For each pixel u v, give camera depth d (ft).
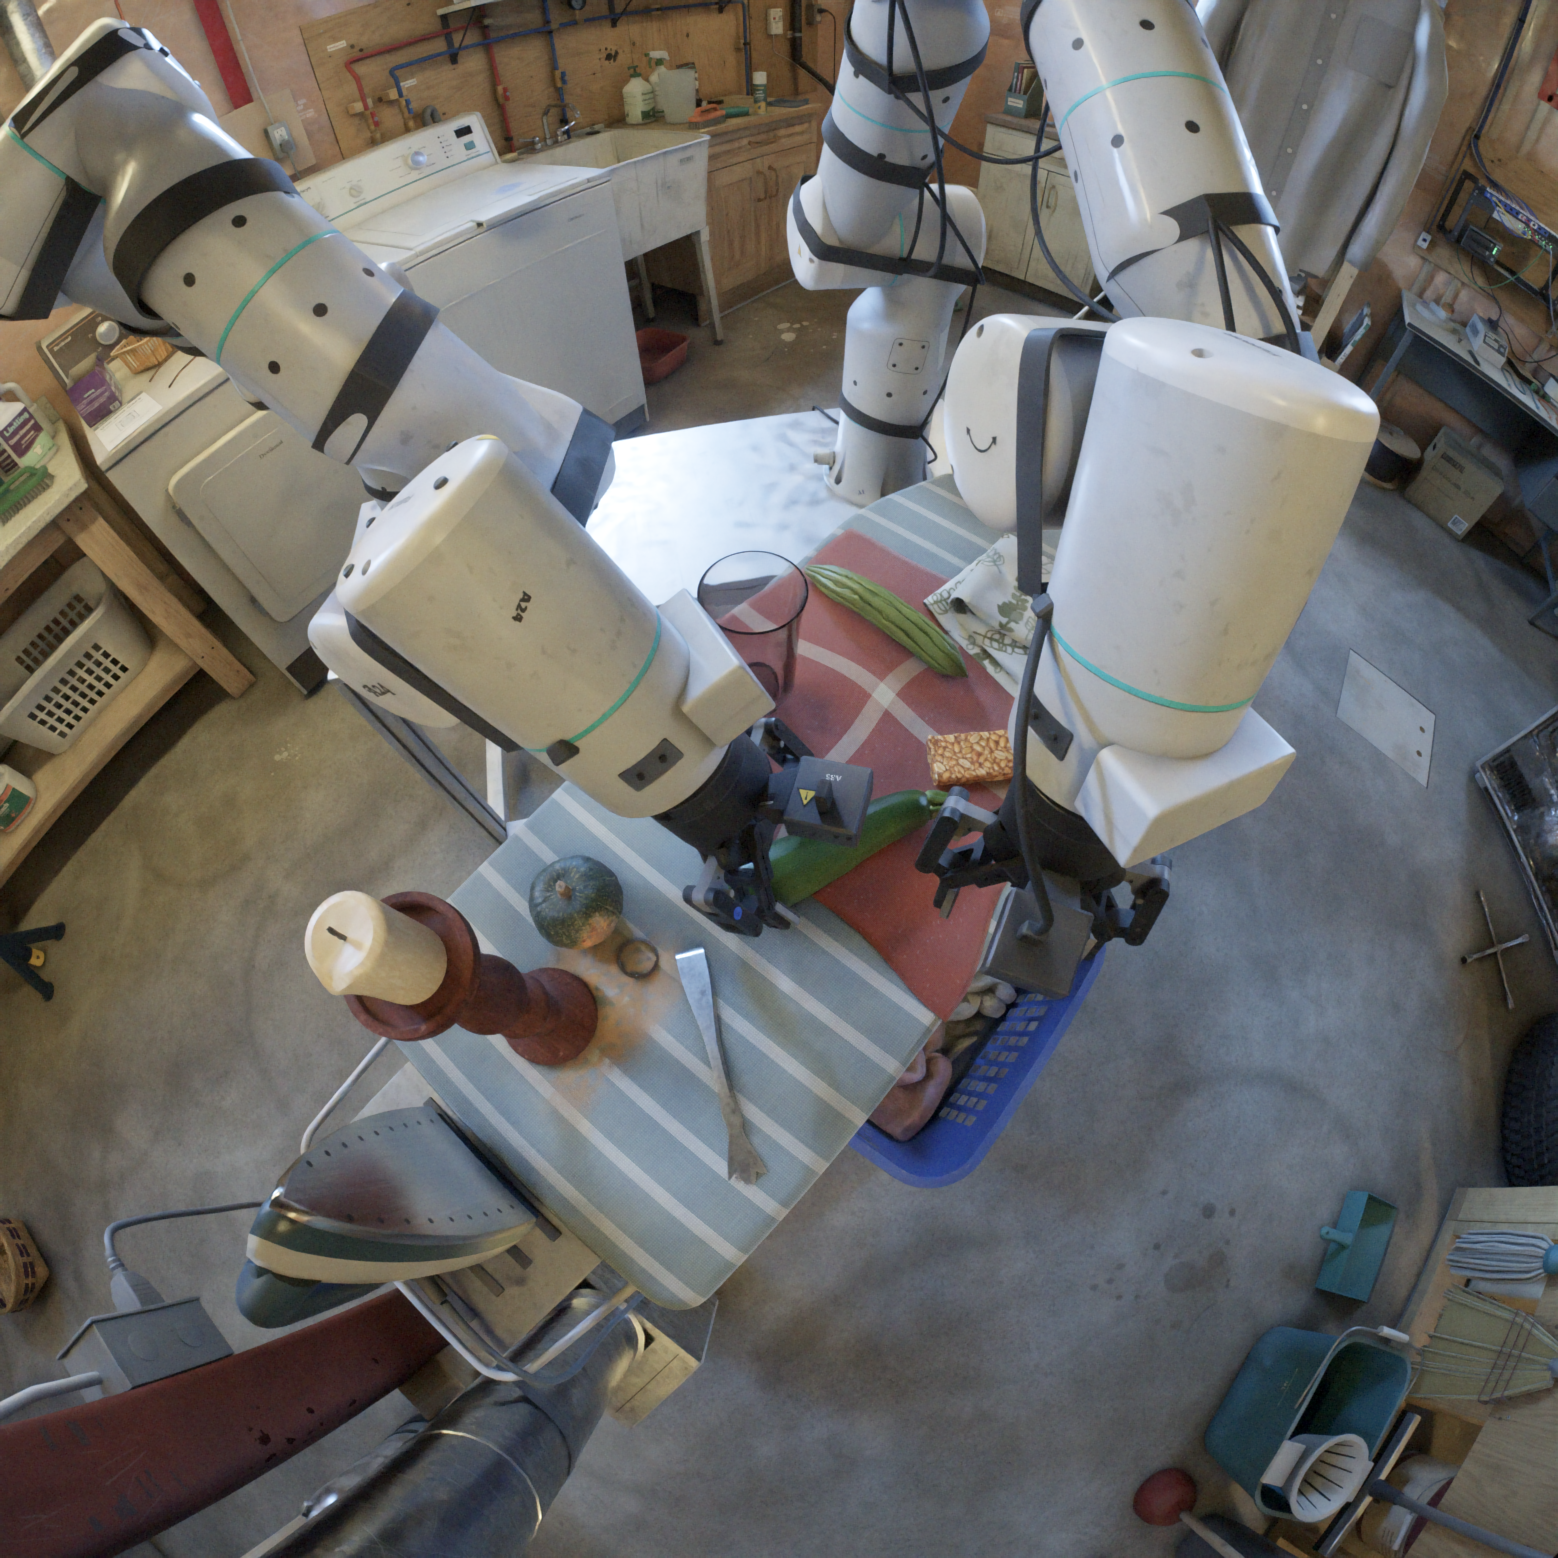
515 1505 0.923
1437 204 4.249
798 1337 3.182
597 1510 2.549
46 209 0.621
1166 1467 2.381
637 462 3.191
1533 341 4.374
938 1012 1.544
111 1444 0.451
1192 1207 3.332
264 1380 0.859
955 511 2.372
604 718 0.979
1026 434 0.782
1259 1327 2.796
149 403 3.261
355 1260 0.794
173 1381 0.678
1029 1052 3.334
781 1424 2.881
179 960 4.420
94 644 4.765
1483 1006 3.595
